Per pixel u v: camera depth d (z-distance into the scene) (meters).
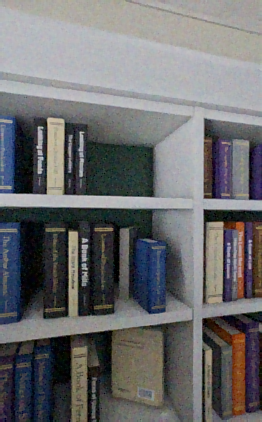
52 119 0.444
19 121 0.538
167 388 0.630
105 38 0.400
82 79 0.425
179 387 0.564
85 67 0.421
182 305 0.532
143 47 0.418
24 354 0.446
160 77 0.456
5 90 0.408
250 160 0.632
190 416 0.514
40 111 0.485
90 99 0.447
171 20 0.807
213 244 0.543
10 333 0.412
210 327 0.654
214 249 0.544
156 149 0.717
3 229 0.431
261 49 0.908
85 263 0.471
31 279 0.655
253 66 0.482
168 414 0.571
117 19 0.757
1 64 0.389
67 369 0.682
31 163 0.653
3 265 0.432
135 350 0.603
